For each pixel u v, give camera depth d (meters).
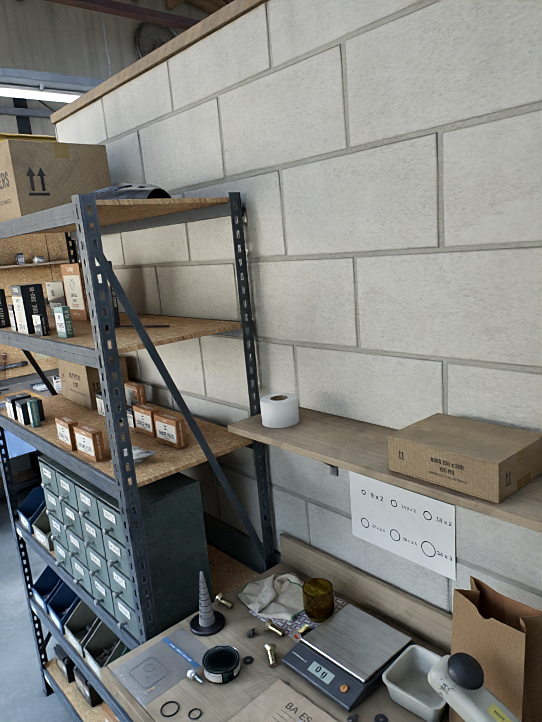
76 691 2.271
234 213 1.492
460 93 1.016
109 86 1.910
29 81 3.099
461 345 1.116
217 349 1.763
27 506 2.280
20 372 4.504
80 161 1.820
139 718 1.169
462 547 1.211
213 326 1.543
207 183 1.636
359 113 1.187
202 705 1.182
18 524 2.251
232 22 1.420
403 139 1.125
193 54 1.561
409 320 1.197
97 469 1.493
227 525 1.937
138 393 2.012
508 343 1.042
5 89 3.028
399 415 1.269
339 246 1.301
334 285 1.339
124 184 1.528
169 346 1.985
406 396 1.244
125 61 4.871
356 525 1.443
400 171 1.141
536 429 1.035
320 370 1.433
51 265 4.585
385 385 1.282
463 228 1.064
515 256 1.000
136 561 1.396
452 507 1.207
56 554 1.924
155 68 1.712
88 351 1.351
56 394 2.367
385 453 1.144
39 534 2.073
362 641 1.267
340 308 1.339
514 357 1.039
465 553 1.209
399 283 1.197
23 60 4.333
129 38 4.876
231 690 1.214
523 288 1.001
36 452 4.687
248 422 1.420
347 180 1.246
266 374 1.603
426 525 1.270
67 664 2.301
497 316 1.048
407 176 1.131
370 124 1.172
